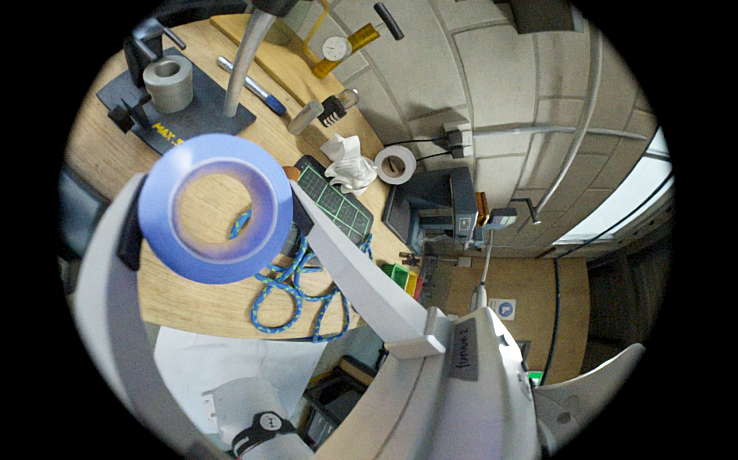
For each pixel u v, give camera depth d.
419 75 0.200
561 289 0.471
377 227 0.381
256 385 0.100
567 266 0.505
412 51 0.148
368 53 0.172
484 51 0.086
